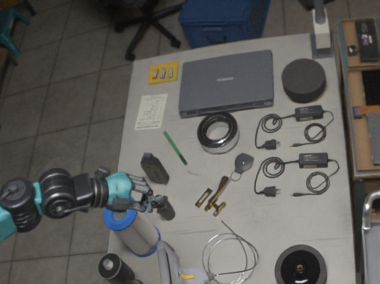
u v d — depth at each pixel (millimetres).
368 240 1351
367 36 1535
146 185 1020
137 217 1394
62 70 3029
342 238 1414
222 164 1589
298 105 1591
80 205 940
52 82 3016
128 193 980
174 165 1633
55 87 2991
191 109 1653
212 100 1643
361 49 1523
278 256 1445
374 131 1418
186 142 1651
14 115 3014
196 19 2432
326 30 1521
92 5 3192
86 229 2563
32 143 2878
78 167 2713
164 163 1646
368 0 2610
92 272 2471
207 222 1536
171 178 1620
